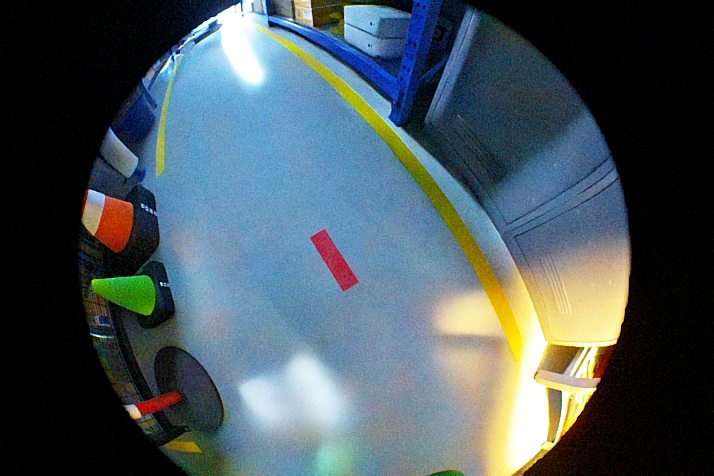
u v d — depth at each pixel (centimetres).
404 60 44.3
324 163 66.1
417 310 58.3
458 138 56.2
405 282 59.7
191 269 58.4
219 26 98.9
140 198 51.9
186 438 44.1
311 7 52.5
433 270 60.6
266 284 58.5
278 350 55.1
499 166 47.8
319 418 51.4
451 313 58.3
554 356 55.0
